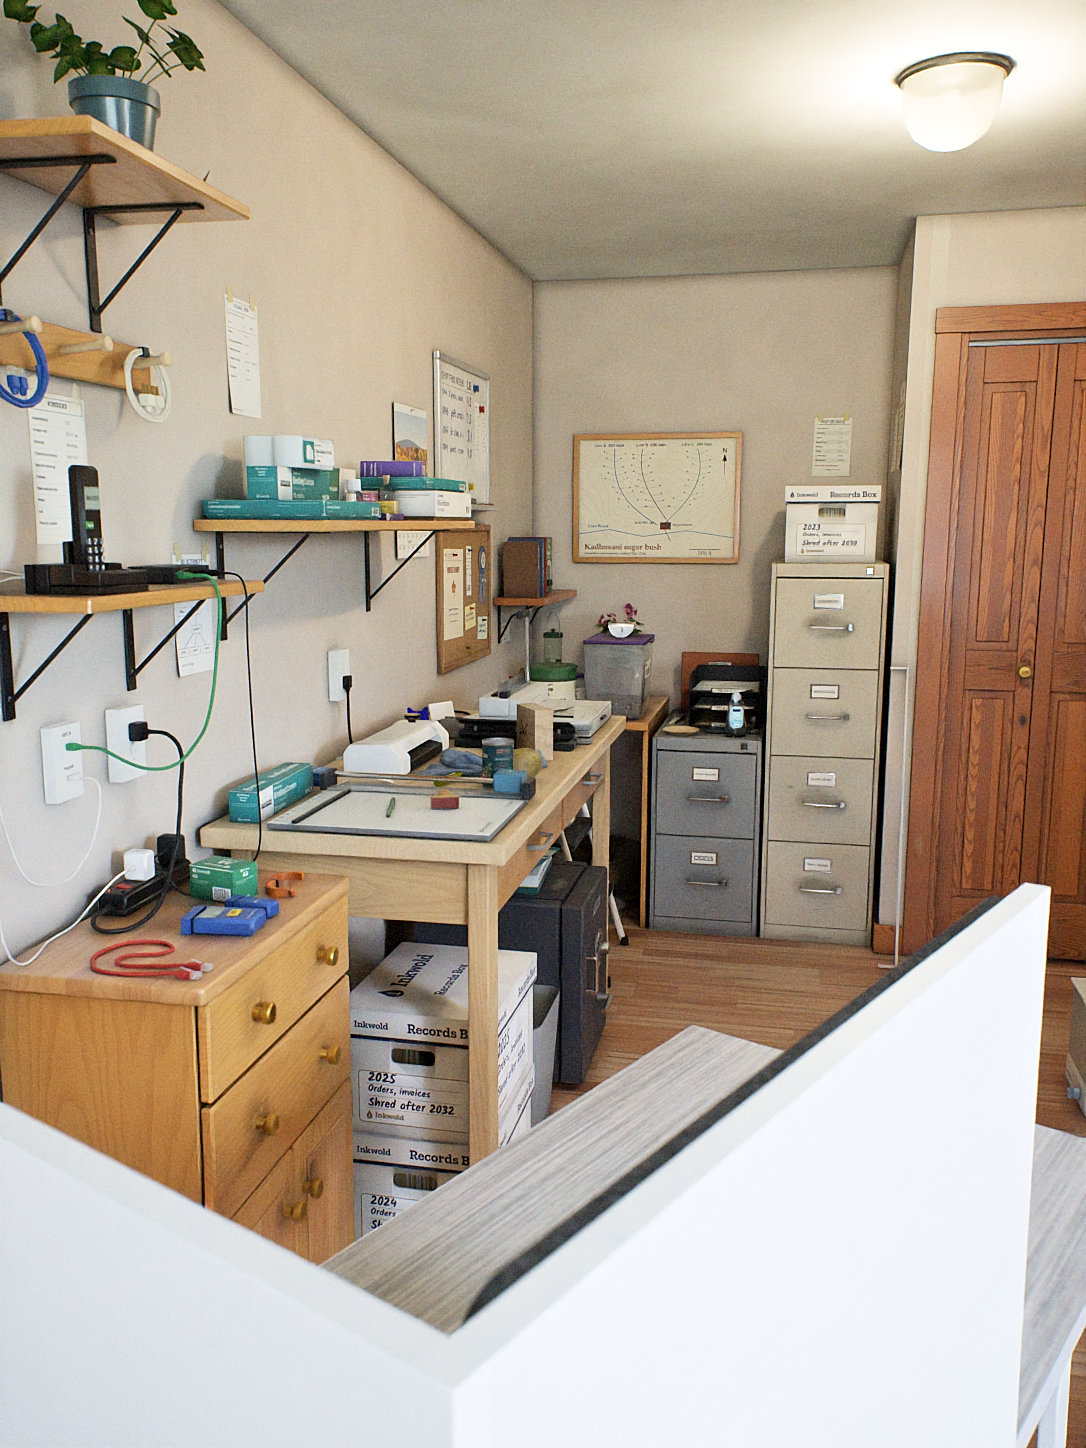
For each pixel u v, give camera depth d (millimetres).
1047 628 3953
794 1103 509
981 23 2353
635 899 4705
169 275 2114
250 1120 1770
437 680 3743
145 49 2022
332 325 2830
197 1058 1646
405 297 3325
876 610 4077
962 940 705
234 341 2354
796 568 4110
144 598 1689
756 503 4773
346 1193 2162
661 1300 432
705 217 3801
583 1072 3175
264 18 2325
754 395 4709
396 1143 2409
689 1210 443
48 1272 470
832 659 4133
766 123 2917
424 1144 2397
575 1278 390
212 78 2243
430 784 2628
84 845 1922
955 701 4049
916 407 3894
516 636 4755
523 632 4871
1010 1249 817
